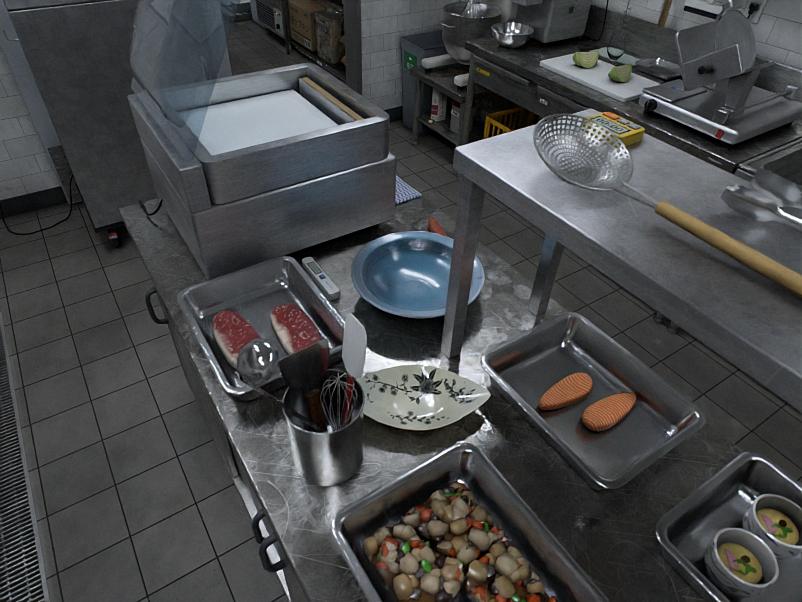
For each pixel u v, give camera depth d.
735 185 0.765
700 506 0.845
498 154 0.813
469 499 0.857
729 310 0.569
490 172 0.776
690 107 2.056
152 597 1.545
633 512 0.877
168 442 1.919
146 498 1.763
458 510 0.834
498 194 0.777
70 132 2.286
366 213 1.379
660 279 0.604
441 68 3.358
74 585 1.563
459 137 3.229
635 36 2.705
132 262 2.658
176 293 1.234
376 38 3.498
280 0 4.720
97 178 2.449
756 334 0.543
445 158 3.546
